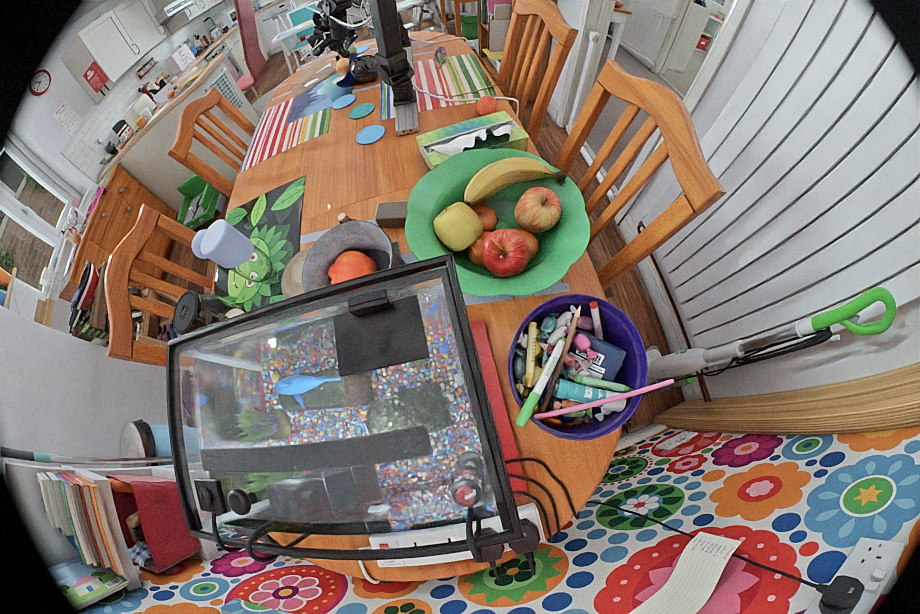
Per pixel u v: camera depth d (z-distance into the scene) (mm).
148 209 365
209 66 913
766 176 454
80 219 609
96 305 521
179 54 1004
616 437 417
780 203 438
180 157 451
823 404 331
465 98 688
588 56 1079
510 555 361
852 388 271
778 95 303
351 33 589
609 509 544
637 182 455
